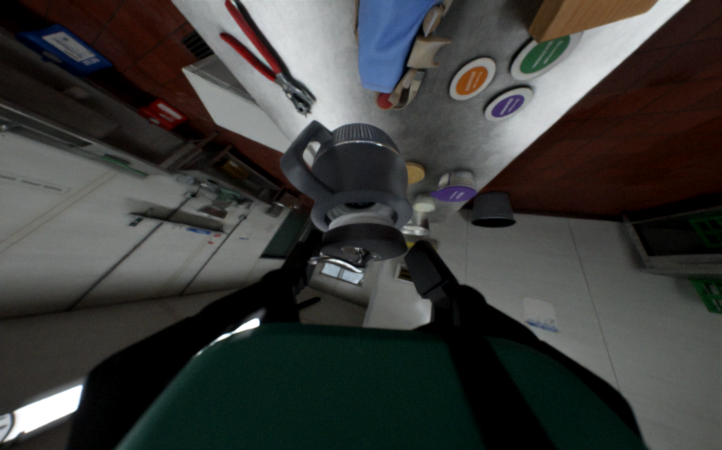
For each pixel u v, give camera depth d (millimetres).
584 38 214
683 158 882
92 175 1385
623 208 1382
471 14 217
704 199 1104
